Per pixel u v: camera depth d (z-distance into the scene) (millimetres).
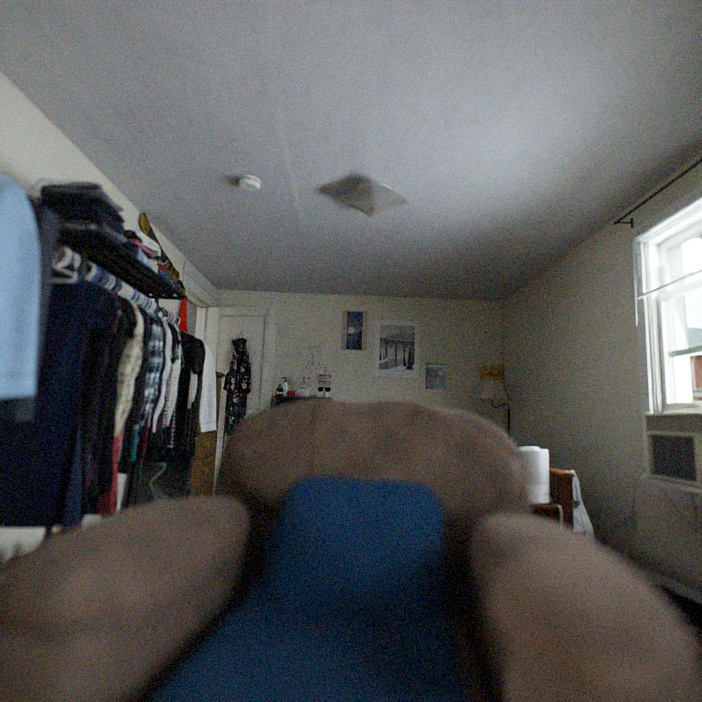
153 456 2580
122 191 3073
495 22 1675
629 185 2755
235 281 5040
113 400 2155
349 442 1257
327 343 5317
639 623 570
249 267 4547
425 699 684
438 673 761
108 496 2125
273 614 962
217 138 2443
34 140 2237
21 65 1974
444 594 1023
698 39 1714
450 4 1610
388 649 835
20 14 1718
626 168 2577
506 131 2293
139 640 754
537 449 2584
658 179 2677
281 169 2725
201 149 2550
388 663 786
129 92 2116
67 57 1919
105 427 2133
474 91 2026
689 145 2349
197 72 1976
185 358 3096
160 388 2539
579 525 2846
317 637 870
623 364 3011
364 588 991
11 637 645
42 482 1773
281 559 1069
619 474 3007
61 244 2169
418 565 1031
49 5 1675
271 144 2478
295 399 5092
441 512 1175
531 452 2536
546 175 2680
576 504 2957
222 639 841
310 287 5162
